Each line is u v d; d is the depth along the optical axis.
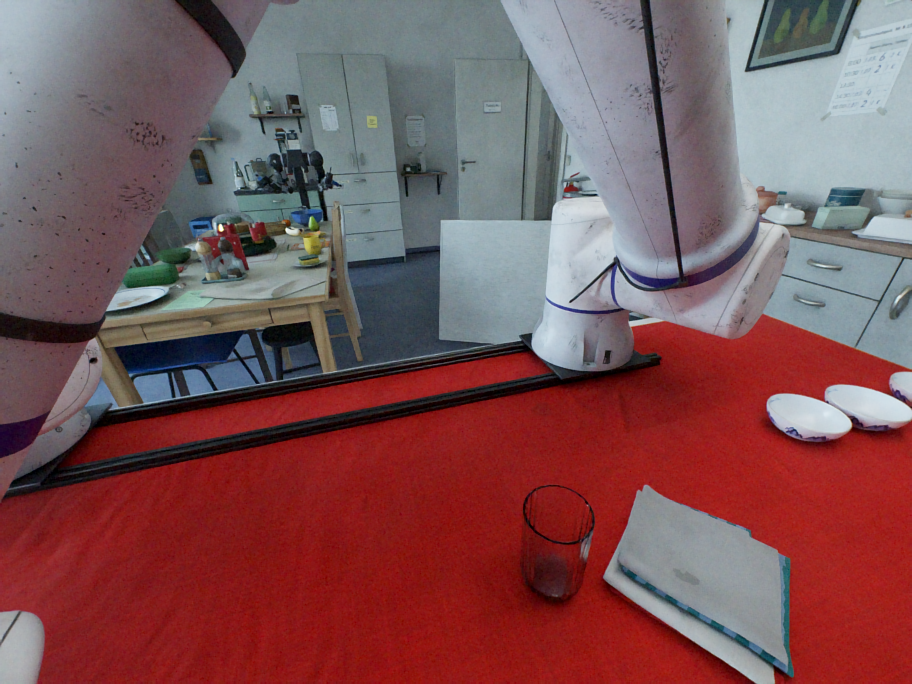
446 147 4.521
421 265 4.449
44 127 0.199
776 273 0.525
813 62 1.756
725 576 0.380
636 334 0.886
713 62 0.280
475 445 0.581
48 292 0.223
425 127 4.368
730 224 0.419
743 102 2.074
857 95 1.629
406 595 0.391
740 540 0.419
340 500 0.500
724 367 0.748
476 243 2.335
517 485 0.510
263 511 0.489
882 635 0.348
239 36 0.249
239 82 3.771
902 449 0.543
